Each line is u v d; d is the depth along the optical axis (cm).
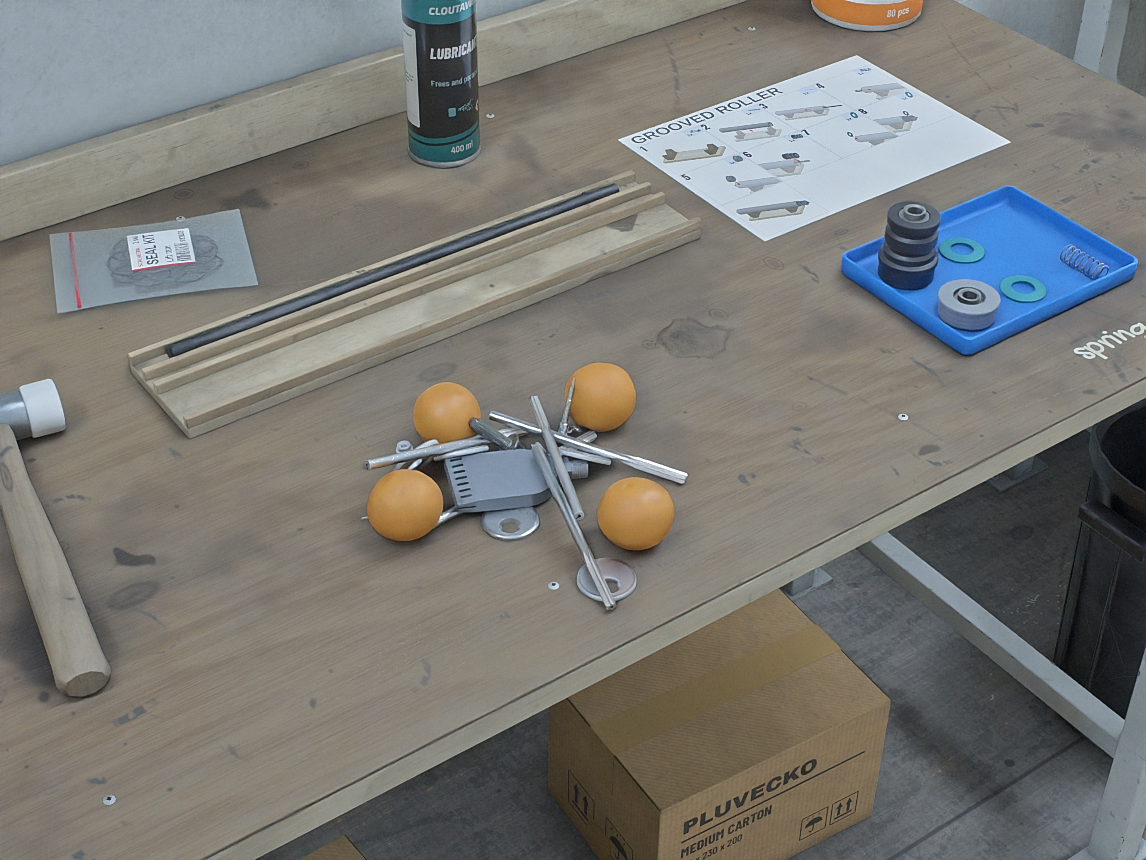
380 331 144.1
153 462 132.8
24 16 148.6
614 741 199.8
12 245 155.0
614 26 183.7
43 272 151.9
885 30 187.6
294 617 120.5
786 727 201.6
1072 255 153.8
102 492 130.2
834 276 152.5
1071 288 150.9
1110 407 141.3
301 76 166.3
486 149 168.3
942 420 137.5
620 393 133.3
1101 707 205.7
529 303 148.6
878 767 211.9
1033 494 263.7
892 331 146.4
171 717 113.6
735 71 180.6
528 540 126.6
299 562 124.7
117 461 132.9
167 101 160.6
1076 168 166.6
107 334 145.1
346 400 138.8
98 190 158.3
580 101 175.6
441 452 129.4
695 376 141.5
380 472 132.2
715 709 203.6
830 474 132.5
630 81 178.8
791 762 200.9
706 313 148.2
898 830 215.9
